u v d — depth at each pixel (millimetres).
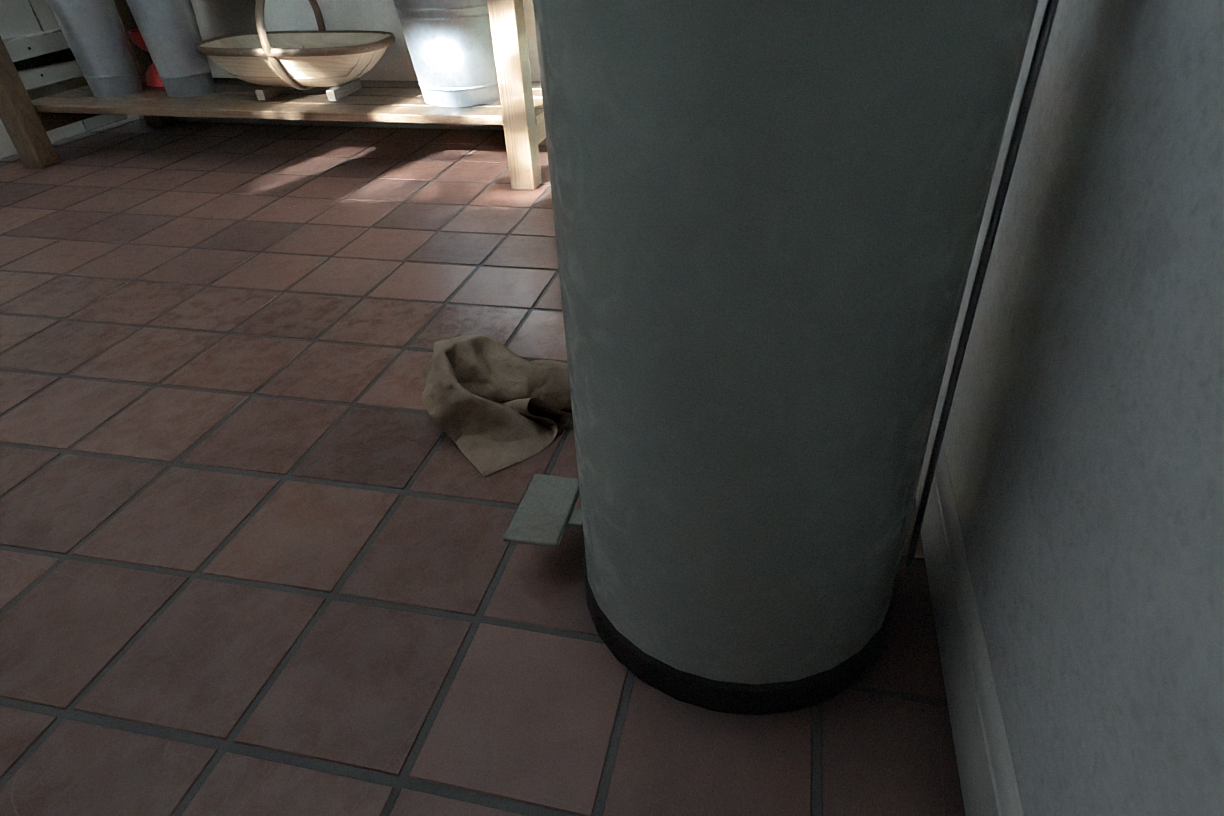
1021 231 570
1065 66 515
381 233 1616
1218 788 279
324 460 960
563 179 470
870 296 430
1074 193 471
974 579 607
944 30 359
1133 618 349
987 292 648
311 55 1885
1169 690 315
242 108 1969
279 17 2269
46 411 1093
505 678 677
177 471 959
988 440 601
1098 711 377
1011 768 489
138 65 2393
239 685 691
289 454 975
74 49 2078
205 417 1058
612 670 678
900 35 353
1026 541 495
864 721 627
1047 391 482
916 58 362
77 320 1336
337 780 611
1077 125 480
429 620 737
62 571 825
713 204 401
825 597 572
